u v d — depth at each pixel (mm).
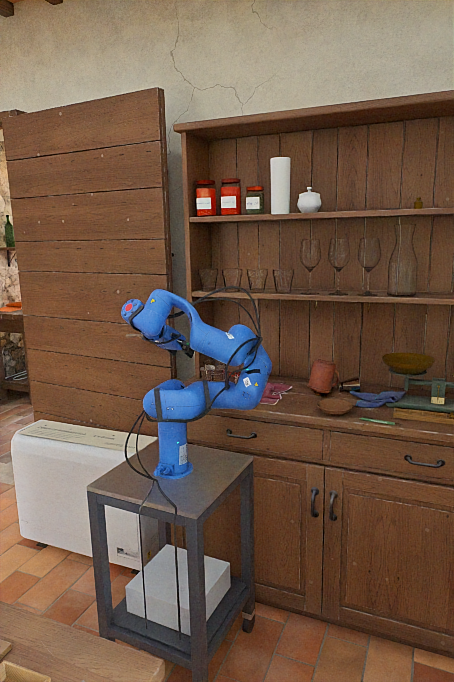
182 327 2348
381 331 1973
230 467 1682
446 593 1658
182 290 2309
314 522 1796
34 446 2273
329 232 1976
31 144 2275
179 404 1473
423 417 1634
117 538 2167
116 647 910
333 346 2078
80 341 2367
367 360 2019
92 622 1965
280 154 1991
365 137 1854
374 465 1683
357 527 1737
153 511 1474
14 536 2544
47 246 2352
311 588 1856
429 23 1716
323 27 1850
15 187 2381
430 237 1835
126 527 2134
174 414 1490
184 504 1457
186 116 2130
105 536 1626
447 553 1629
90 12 2210
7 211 4792
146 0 2098
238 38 1979
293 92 1938
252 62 1976
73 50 2281
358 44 1815
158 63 2132
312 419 1697
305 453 1775
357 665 1744
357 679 1690
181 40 2072
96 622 1964
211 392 1518
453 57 1707
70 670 864
